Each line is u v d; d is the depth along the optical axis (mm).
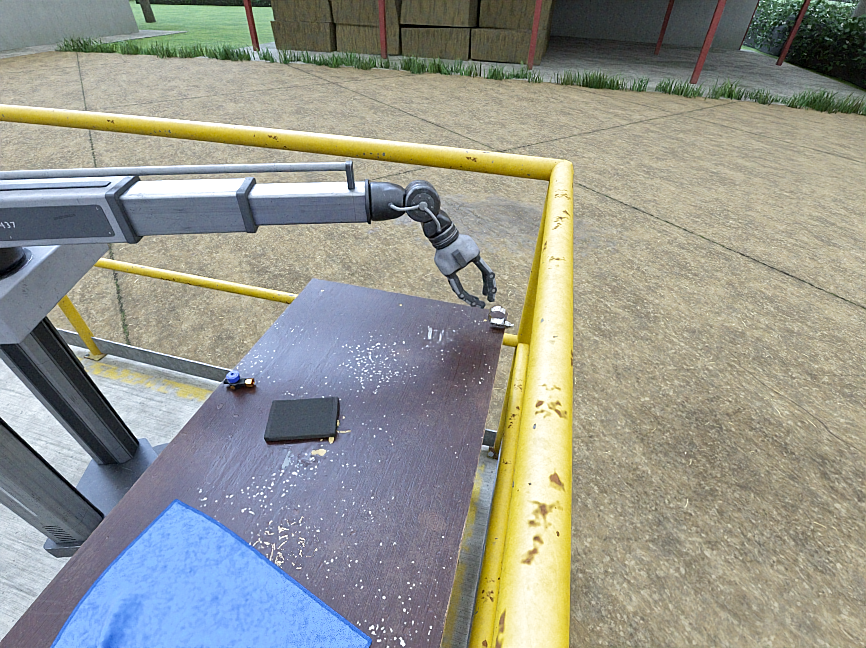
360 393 792
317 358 861
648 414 2542
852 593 1786
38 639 480
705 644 1640
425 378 827
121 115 1091
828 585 1812
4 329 718
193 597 520
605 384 2724
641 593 1782
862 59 13043
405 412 761
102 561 550
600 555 1902
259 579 539
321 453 690
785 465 2285
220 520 599
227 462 672
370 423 740
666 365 2876
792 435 2443
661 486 2175
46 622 493
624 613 1723
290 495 633
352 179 739
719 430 2461
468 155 919
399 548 578
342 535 589
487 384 819
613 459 2294
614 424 2478
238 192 706
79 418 1192
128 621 493
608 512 2061
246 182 739
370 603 525
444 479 661
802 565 1877
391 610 520
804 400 2658
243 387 795
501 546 778
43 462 1031
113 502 1250
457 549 579
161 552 560
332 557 566
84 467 1501
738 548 1935
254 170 713
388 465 677
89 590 521
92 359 1912
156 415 1691
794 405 2624
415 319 968
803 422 2520
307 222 762
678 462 2288
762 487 2180
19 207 666
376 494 638
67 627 489
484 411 768
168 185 726
